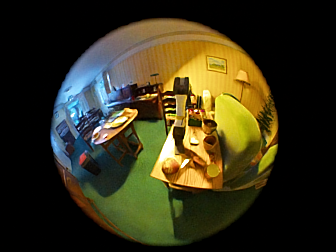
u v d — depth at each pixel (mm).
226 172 345
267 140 716
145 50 1260
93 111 2301
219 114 559
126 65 1697
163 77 1784
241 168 243
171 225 421
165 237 250
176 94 399
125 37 551
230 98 395
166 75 1721
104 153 1480
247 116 207
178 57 1267
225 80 1201
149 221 478
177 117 450
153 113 2179
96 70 1545
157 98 1825
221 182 283
